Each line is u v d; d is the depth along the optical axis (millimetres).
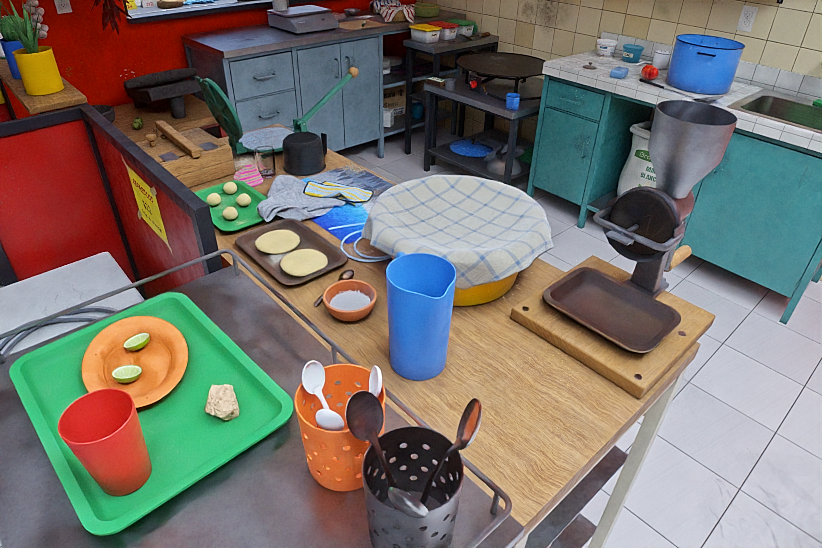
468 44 3473
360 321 1059
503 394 910
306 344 857
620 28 3001
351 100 3443
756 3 2460
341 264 1190
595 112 2735
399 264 900
